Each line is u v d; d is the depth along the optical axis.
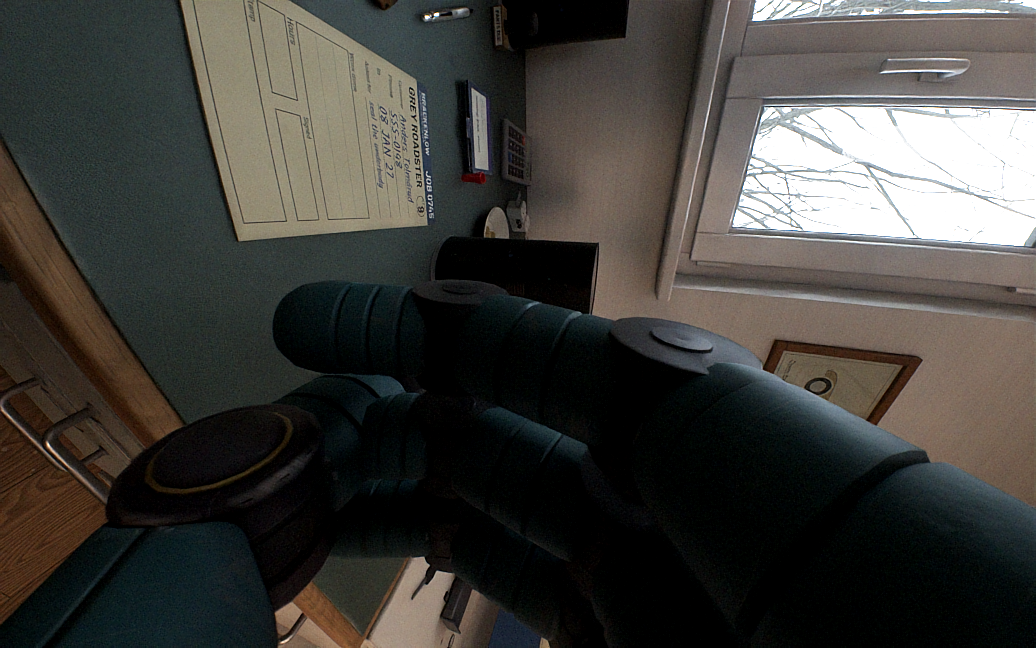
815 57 0.522
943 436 0.673
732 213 0.677
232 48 0.146
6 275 0.187
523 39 0.469
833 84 0.531
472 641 0.629
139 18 0.113
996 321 0.546
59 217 0.102
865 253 0.633
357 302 0.068
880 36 0.495
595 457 0.059
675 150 0.586
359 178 0.239
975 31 0.453
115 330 0.122
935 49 0.479
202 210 0.147
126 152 0.117
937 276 0.610
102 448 0.325
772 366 0.705
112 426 0.246
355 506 0.091
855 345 0.646
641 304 0.749
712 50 0.465
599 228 0.696
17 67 0.086
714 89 0.601
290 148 0.184
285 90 0.175
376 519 0.090
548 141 0.644
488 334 0.063
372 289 0.072
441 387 0.073
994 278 0.579
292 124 0.183
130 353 0.127
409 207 0.304
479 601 0.695
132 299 0.125
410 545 0.091
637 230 0.674
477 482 0.073
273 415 0.065
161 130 0.127
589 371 0.053
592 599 0.058
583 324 0.060
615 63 0.550
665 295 0.668
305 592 0.231
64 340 0.113
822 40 0.521
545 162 0.665
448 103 0.348
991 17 0.445
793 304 0.647
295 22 0.174
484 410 0.088
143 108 0.120
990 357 0.575
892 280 0.654
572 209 0.694
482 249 0.347
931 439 0.685
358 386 0.086
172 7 0.122
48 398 0.318
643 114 0.574
